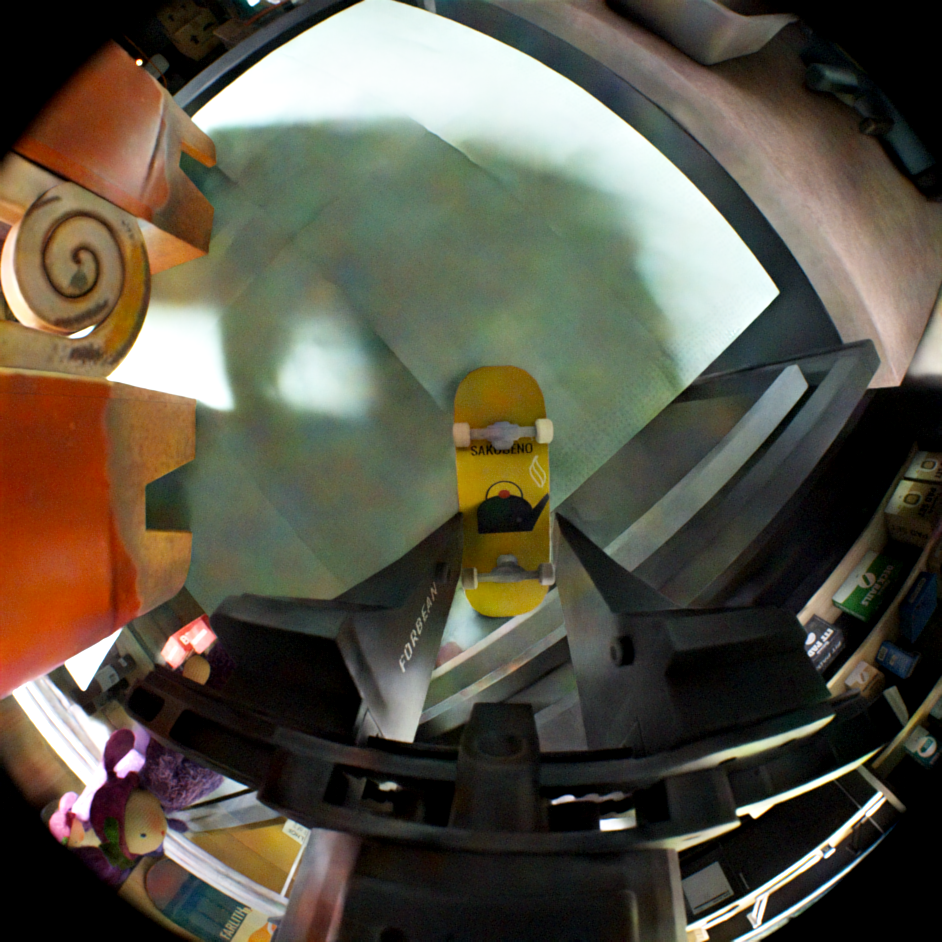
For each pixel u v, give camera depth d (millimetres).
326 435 131
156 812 55
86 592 75
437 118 118
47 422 59
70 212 51
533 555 124
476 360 127
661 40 130
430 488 131
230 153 121
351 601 73
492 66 113
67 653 67
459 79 115
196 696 55
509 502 123
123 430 90
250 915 369
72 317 63
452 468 130
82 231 58
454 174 120
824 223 140
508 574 116
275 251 125
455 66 114
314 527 133
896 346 144
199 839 432
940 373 950
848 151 128
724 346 123
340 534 134
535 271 124
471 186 120
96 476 79
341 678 51
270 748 51
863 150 125
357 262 124
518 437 113
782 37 114
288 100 117
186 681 58
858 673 617
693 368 124
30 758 269
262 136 120
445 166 119
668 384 125
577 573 90
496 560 125
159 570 115
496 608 132
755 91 130
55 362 60
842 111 121
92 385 75
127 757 149
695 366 124
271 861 430
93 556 78
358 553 134
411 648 77
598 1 127
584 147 117
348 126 119
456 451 122
